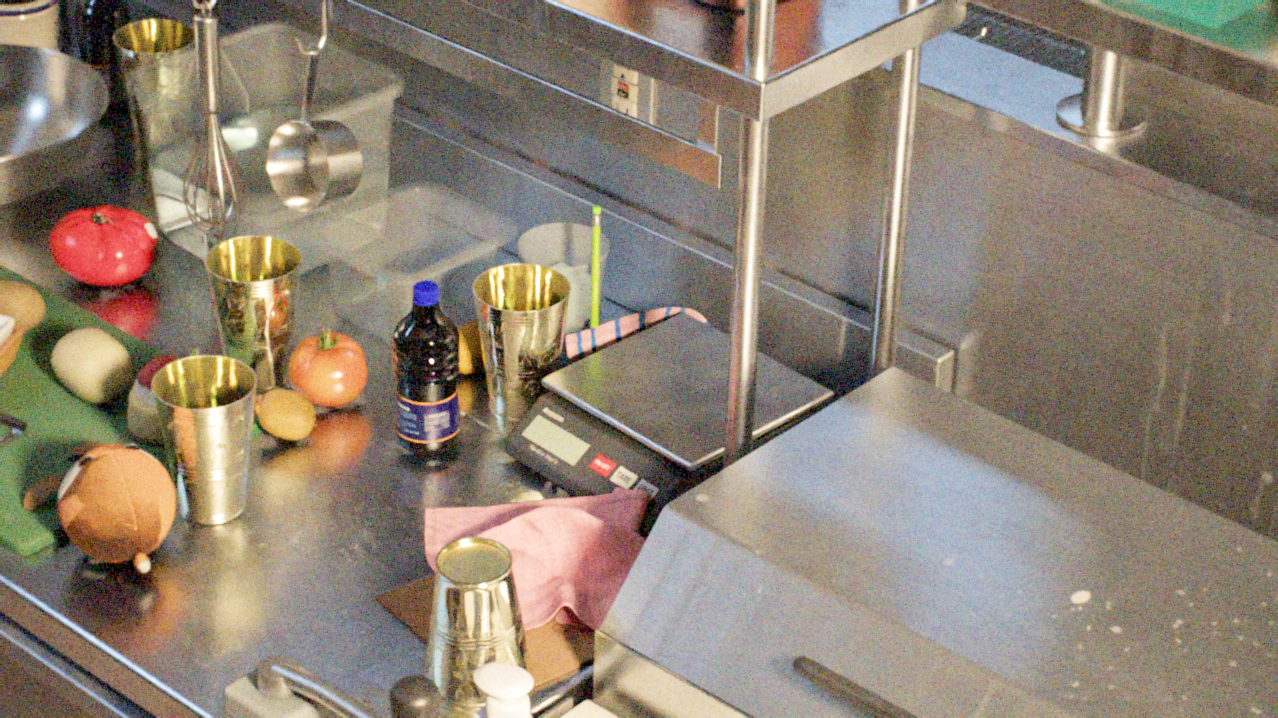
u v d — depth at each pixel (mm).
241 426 2451
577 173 2870
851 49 2288
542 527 2448
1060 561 2216
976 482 2311
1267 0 2048
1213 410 2419
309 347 2652
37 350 2726
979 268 2543
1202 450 2443
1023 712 2064
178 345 2765
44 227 2969
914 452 2349
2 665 2535
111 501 2388
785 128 2646
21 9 3131
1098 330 2474
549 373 2639
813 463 2330
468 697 2255
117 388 2614
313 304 2841
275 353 2674
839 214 2638
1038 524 2260
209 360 2498
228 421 2435
